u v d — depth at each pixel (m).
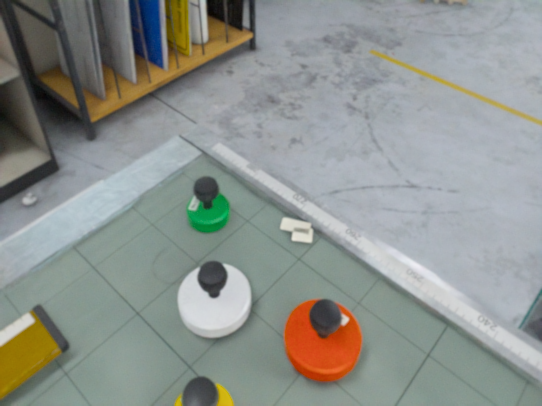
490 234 1.916
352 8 3.389
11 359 0.523
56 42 2.433
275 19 3.253
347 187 2.098
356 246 0.659
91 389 0.526
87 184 2.095
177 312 0.595
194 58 2.645
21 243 0.657
